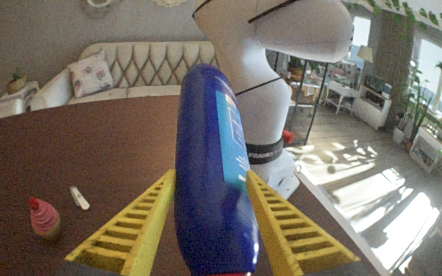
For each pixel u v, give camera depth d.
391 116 3.293
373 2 1.061
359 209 1.531
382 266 0.282
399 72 2.877
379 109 3.258
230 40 0.281
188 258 0.133
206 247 0.127
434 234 1.152
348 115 3.727
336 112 3.623
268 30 0.251
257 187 0.129
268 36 0.260
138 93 1.837
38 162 0.401
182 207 0.139
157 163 0.490
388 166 2.239
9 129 0.490
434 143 2.067
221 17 0.268
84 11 1.601
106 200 0.366
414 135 2.632
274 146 0.345
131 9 1.828
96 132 0.565
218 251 0.126
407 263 0.896
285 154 0.422
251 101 0.302
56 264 0.217
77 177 0.398
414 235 1.205
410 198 1.679
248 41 0.283
